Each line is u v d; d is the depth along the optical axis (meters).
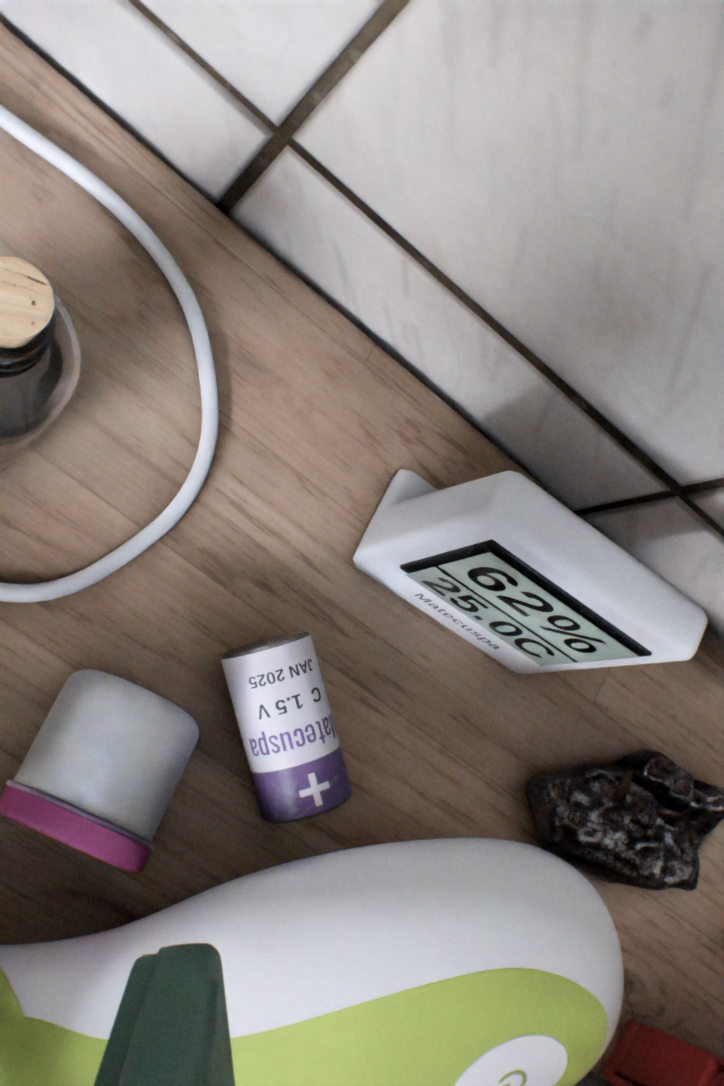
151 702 0.269
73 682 0.274
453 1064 0.254
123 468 0.309
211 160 0.316
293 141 0.292
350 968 0.249
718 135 0.218
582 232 0.262
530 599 0.296
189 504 0.312
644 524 0.366
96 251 0.311
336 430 0.339
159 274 0.319
